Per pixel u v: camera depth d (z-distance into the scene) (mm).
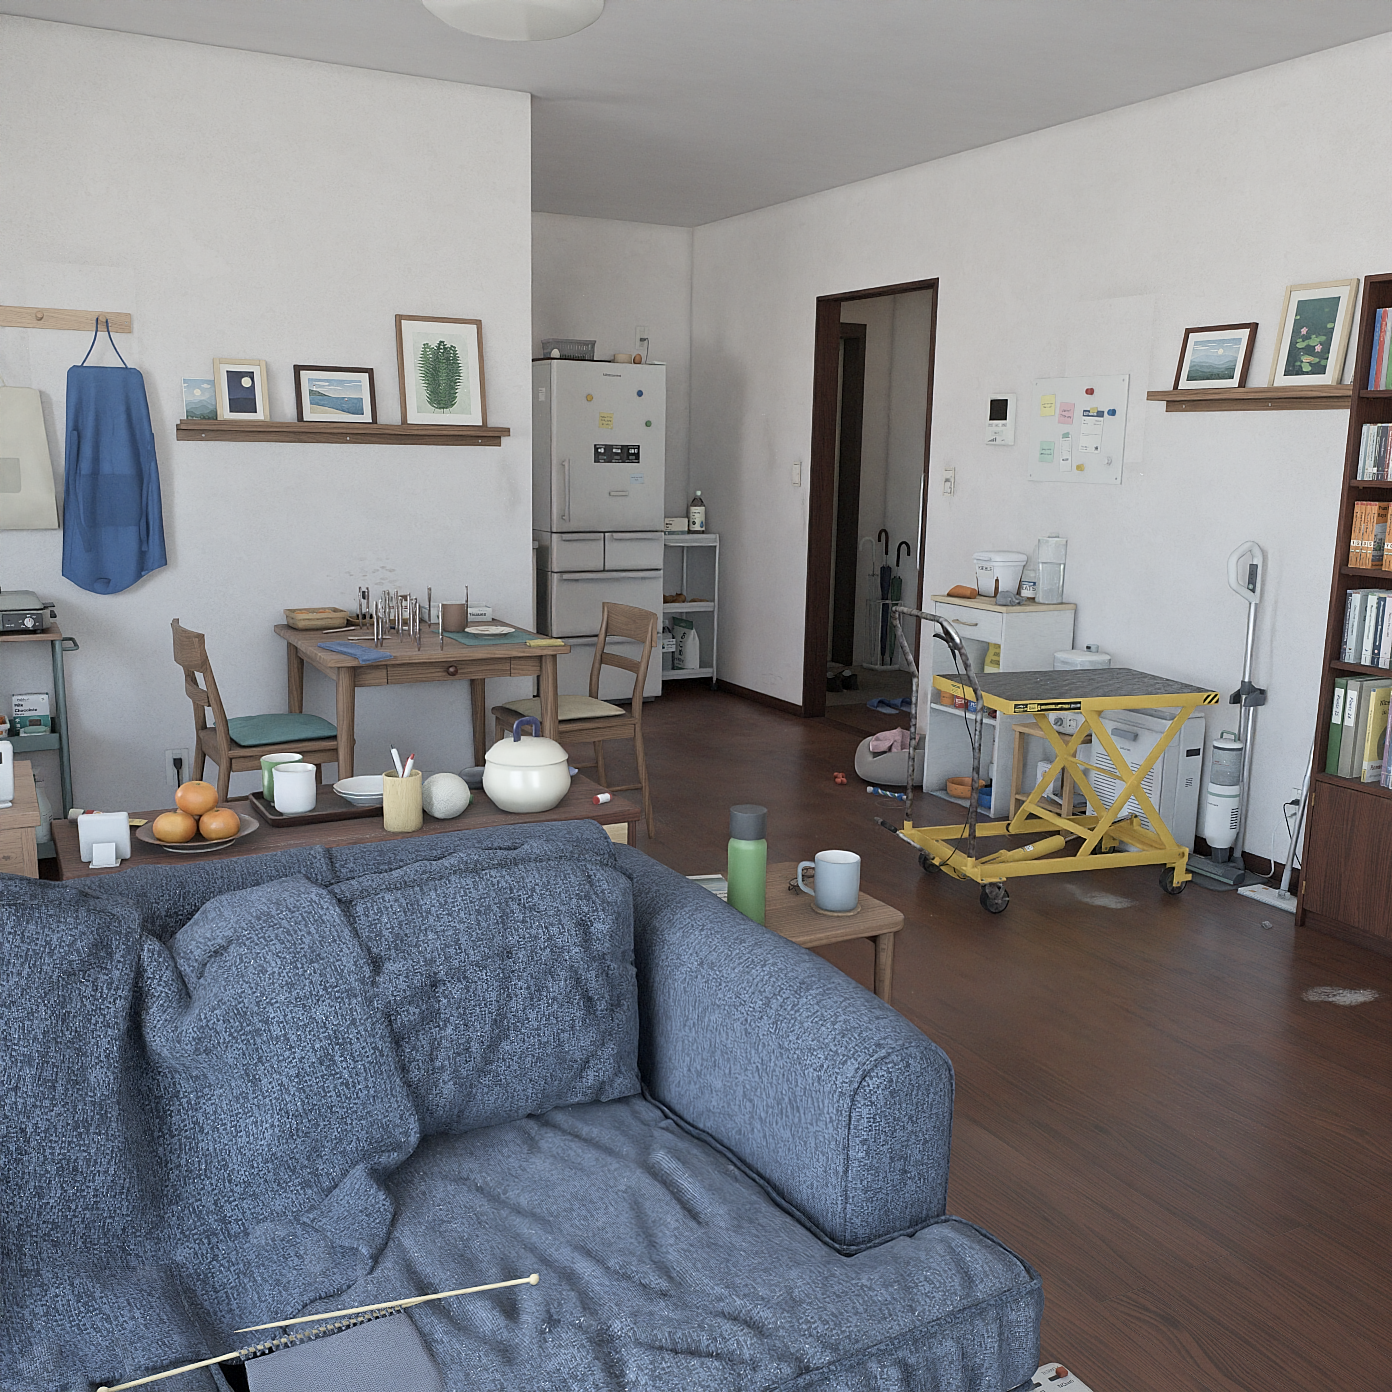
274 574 4459
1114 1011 3238
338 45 4077
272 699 4527
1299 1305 2127
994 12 3648
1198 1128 2682
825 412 6435
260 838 2113
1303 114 3998
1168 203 4464
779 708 6873
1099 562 4853
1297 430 4092
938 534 5653
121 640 4270
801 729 6423
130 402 4125
